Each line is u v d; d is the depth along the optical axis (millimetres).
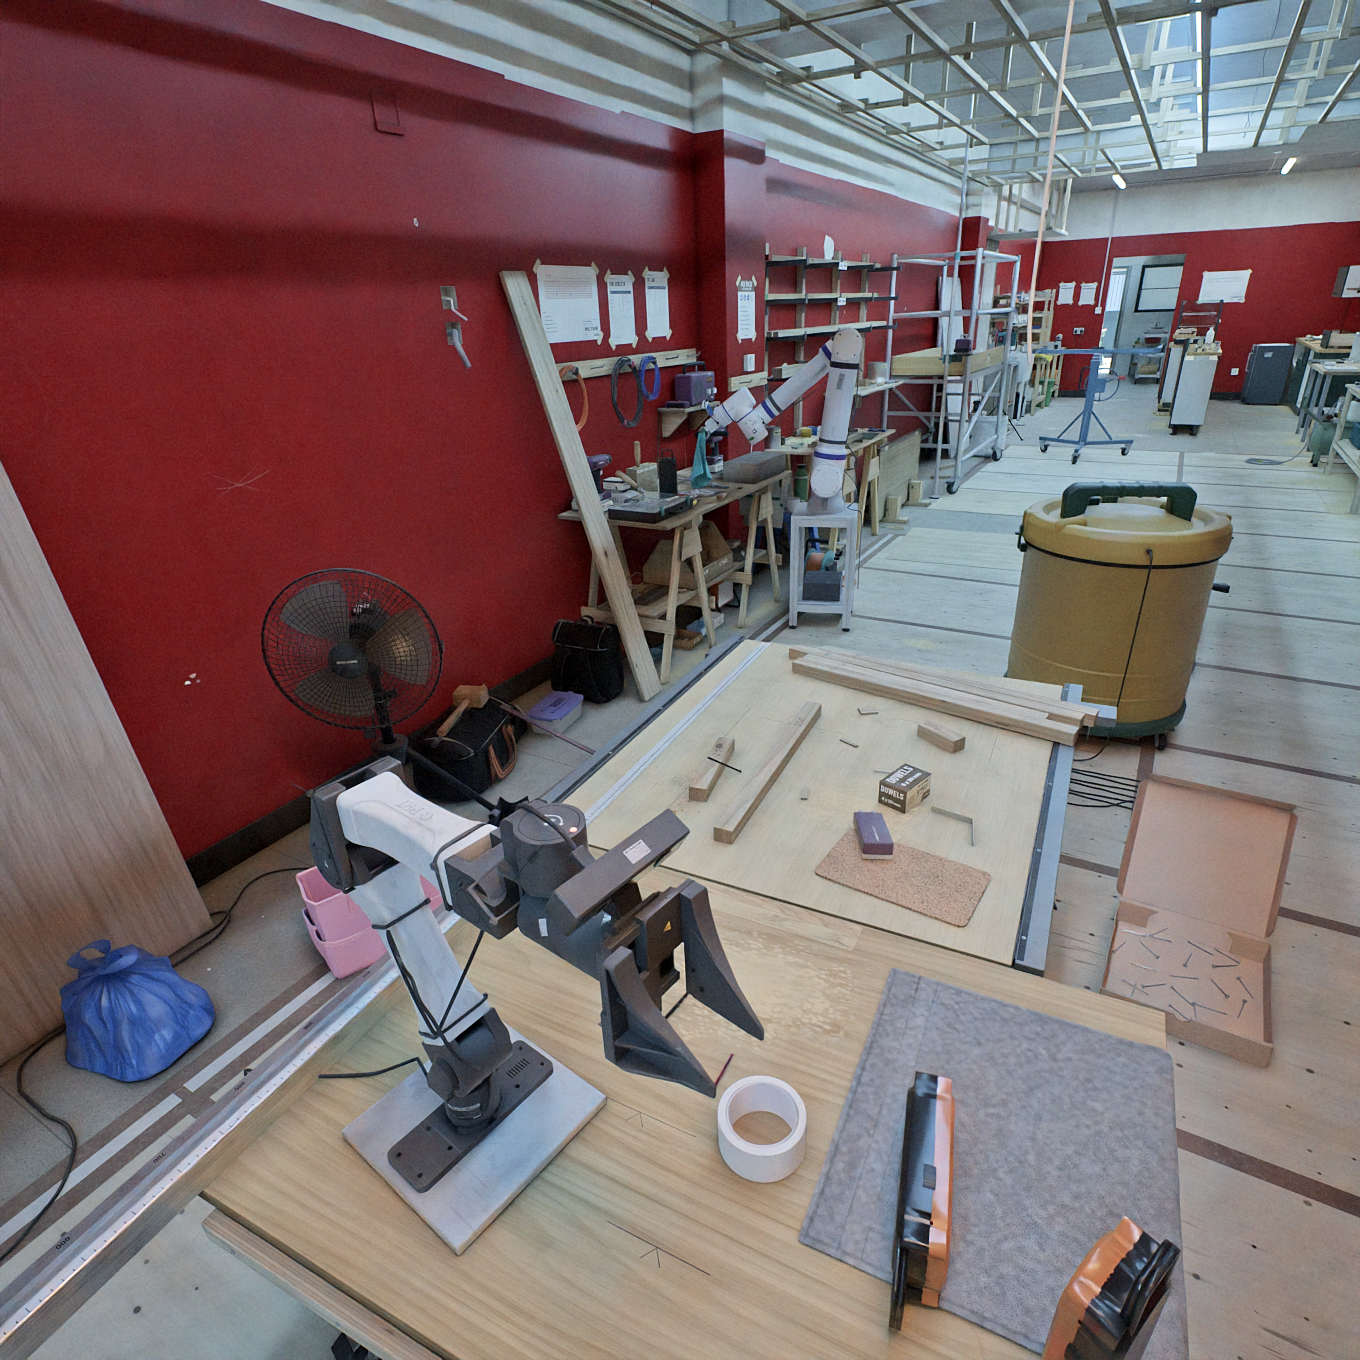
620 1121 961
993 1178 878
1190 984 2037
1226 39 5283
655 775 1674
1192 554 2711
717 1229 844
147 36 2019
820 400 6241
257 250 2347
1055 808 1508
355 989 1110
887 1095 975
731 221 4266
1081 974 2092
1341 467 7777
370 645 2266
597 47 3411
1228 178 11847
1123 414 11733
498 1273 813
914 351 8140
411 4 2629
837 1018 1088
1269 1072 1811
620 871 576
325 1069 1037
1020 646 3190
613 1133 947
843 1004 1109
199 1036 1975
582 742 3323
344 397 2679
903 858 1388
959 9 3562
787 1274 802
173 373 2213
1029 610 3101
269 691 2638
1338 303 11773
